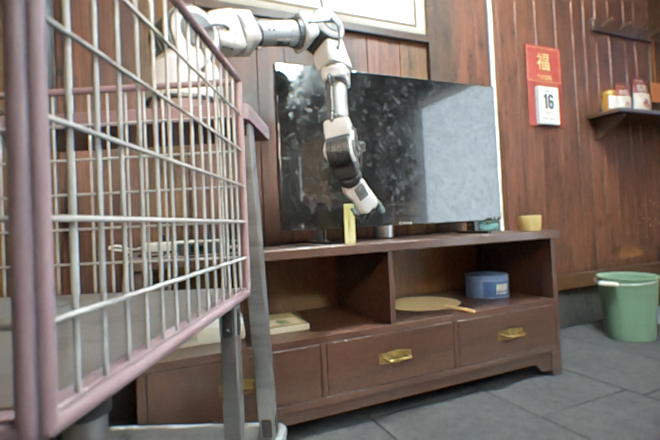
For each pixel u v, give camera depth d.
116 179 1.462
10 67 0.252
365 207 1.161
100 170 0.330
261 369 0.919
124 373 0.341
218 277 1.544
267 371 0.920
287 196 1.388
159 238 0.429
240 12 0.994
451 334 1.450
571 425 1.247
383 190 1.534
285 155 1.391
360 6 1.868
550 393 1.476
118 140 0.349
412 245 1.383
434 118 1.639
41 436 0.253
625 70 2.615
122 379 0.334
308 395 1.236
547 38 2.349
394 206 1.550
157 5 1.538
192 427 1.019
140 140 0.398
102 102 1.454
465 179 1.688
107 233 1.444
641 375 1.597
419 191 1.597
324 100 1.455
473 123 1.716
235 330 0.687
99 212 0.328
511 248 1.838
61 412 0.269
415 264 1.888
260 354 0.914
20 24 0.255
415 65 1.984
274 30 1.059
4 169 1.337
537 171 2.276
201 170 0.545
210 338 1.235
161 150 1.523
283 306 1.638
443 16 2.034
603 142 2.503
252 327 0.905
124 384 0.337
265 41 1.055
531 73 2.279
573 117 2.408
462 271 1.992
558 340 1.655
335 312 1.588
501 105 2.195
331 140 1.069
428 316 1.450
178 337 0.449
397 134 1.568
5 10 0.253
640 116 2.442
